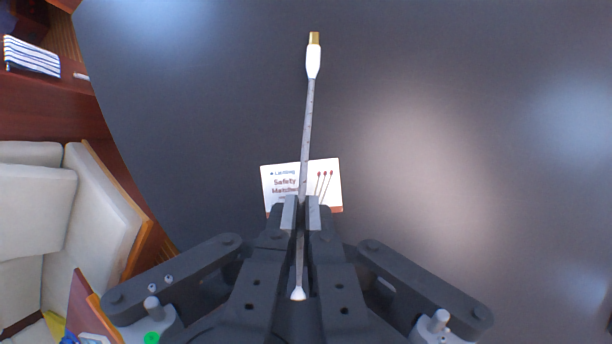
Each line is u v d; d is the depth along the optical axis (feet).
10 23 2.438
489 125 0.515
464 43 0.501
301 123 0.552
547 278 0.528
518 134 0.508
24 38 3.152
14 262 1.782
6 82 1.035
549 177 0.505
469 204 0.537
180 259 0.234
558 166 0.499
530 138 0.504
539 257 0.526
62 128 2.122
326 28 0.529
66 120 2.113
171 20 0.552
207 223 0.587
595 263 0.500
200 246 0.261
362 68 0.532
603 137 0.462
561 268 0.519
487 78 0.504
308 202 0.395
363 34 0.523
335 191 0.509
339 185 0.507
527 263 0.532
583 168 0.485
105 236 2.267
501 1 0.470
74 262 2.397
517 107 0.501
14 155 1.393
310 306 0.196
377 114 0.538
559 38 0.454
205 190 0.580
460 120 0.522
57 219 2.012
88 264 2.343
